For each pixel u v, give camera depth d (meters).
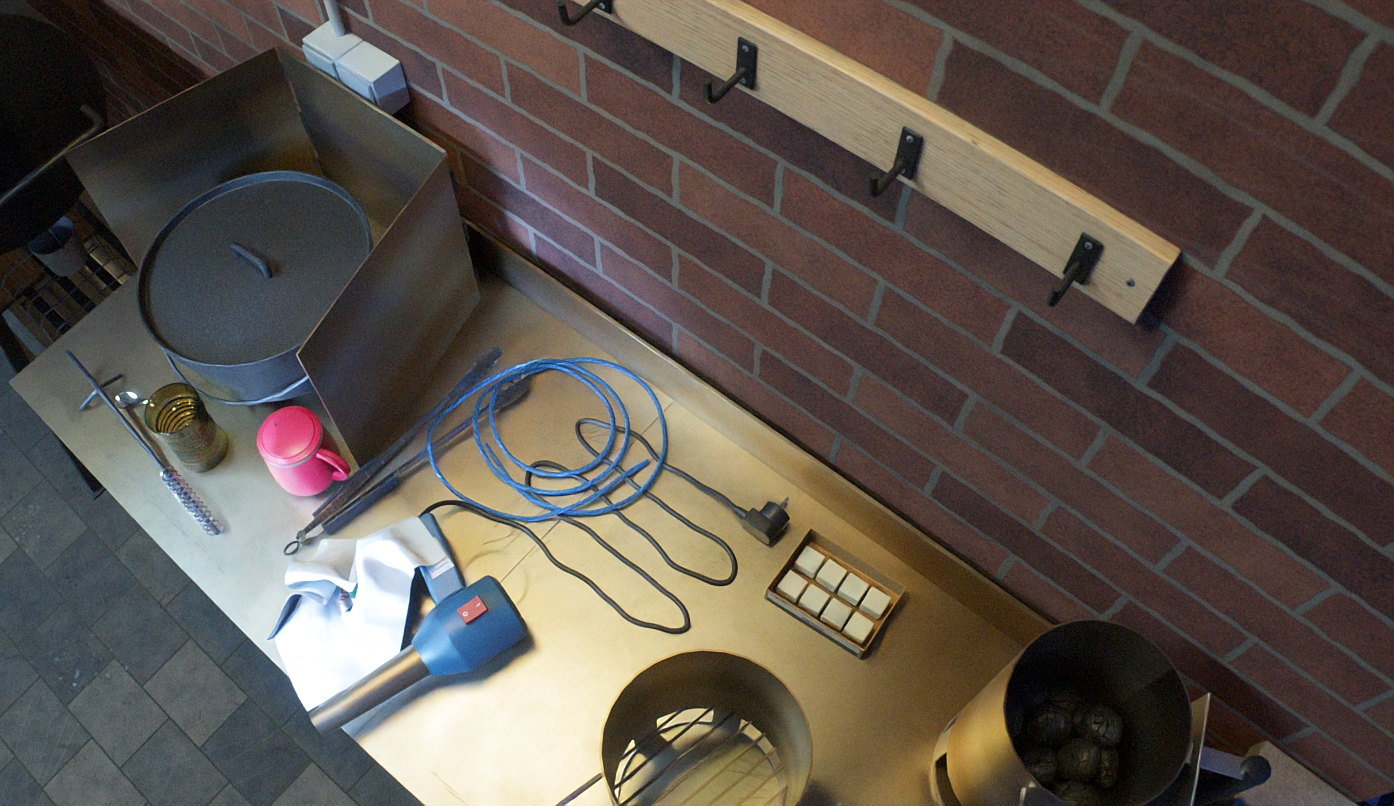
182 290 1.317
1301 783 1.077
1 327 1.817
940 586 1.317
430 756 1.210
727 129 0.978
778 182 0.988
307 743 2.047
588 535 1.348
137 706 2.066
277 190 1.400
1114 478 0.970
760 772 1.211
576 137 1.162
